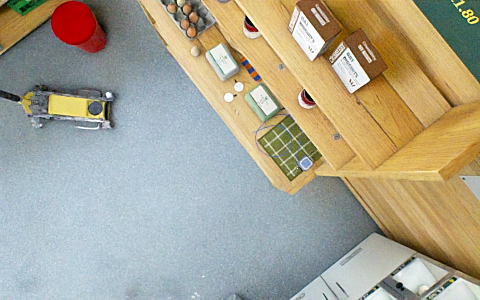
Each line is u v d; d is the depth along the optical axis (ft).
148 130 7.805
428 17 2.290
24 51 7.873
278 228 7.721
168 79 7.851
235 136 7.801
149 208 7.736
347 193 7.753
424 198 4.668
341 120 2.817
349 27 2.847
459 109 2.631
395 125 2.816
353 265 6.749
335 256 7.698
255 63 3.897
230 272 7.682
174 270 7.682
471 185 3.444
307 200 7.746
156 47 7.879
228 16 3.918
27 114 7.302
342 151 3.859
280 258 7.695
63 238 7.708
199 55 5.096
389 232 7.428
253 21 2.866
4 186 7.752
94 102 7.498
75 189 7.751
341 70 2.719
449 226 4.564
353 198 7.749
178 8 5.044
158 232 7.715
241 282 7.673
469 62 2.245
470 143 1.899
